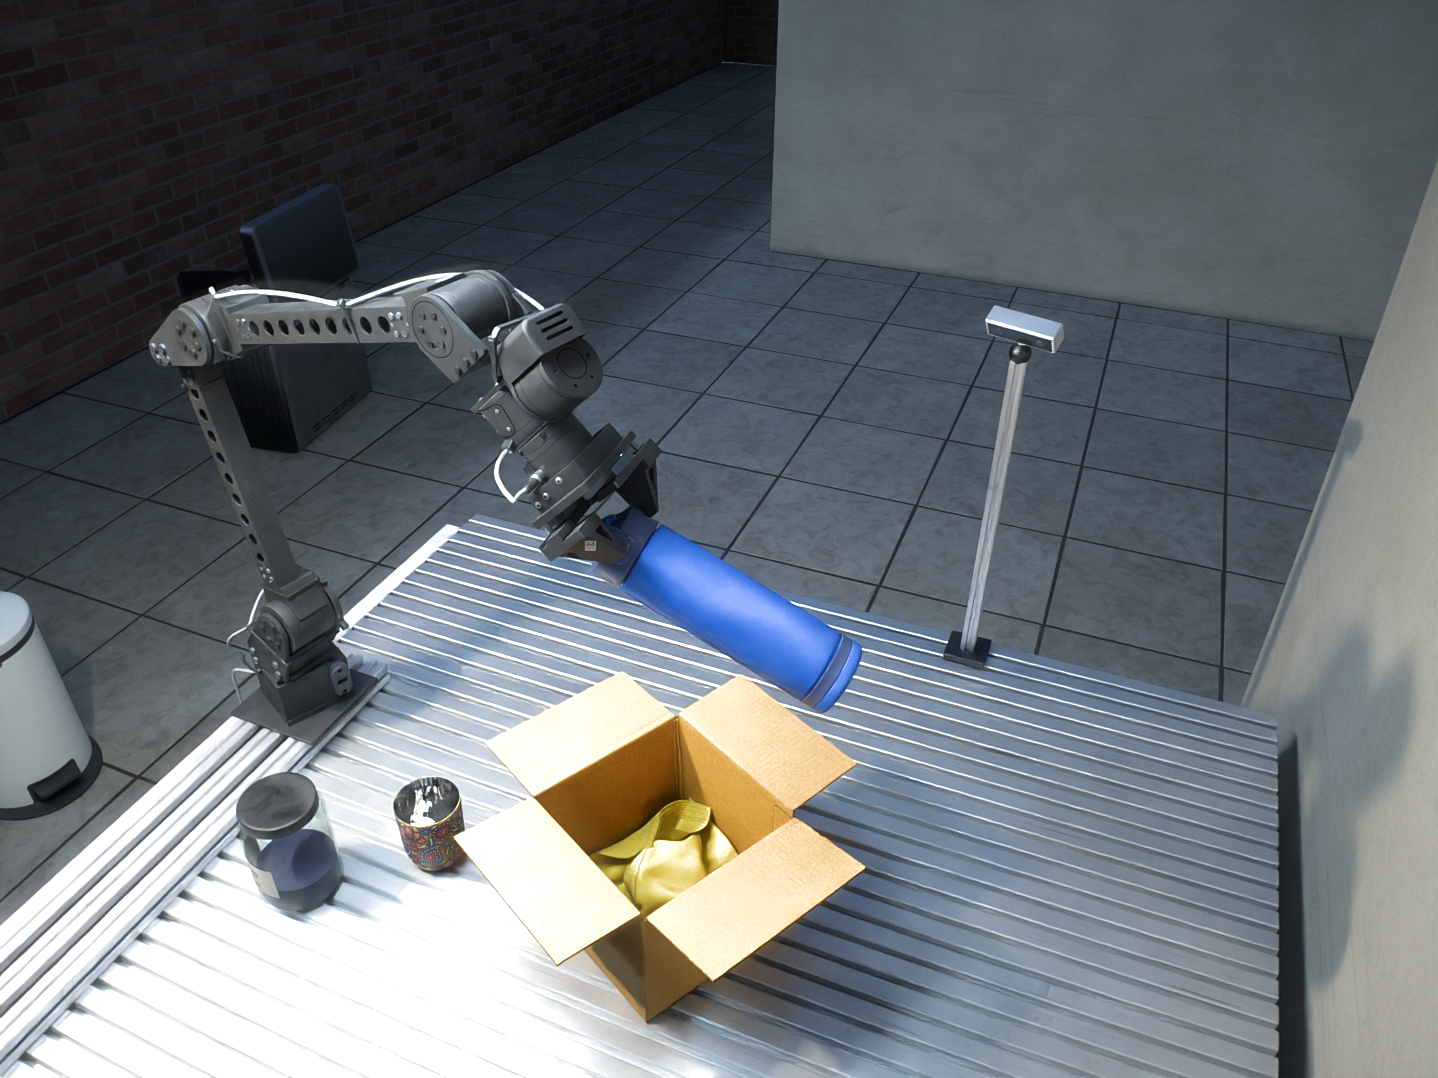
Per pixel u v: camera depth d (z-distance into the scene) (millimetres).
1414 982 897
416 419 3888
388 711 1497
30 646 2250
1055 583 3071
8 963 1129
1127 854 1282
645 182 6330
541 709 1492
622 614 1671
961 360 4297
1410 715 1070
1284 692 1655
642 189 6214
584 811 1208
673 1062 1069
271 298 3354
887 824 1323
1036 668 1571
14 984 1097
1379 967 986
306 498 3443
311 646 1395
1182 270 4638
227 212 4658
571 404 851
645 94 8126
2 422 3922
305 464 3622
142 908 1181
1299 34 4019
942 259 5030
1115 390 4084
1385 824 1066
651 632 1631
